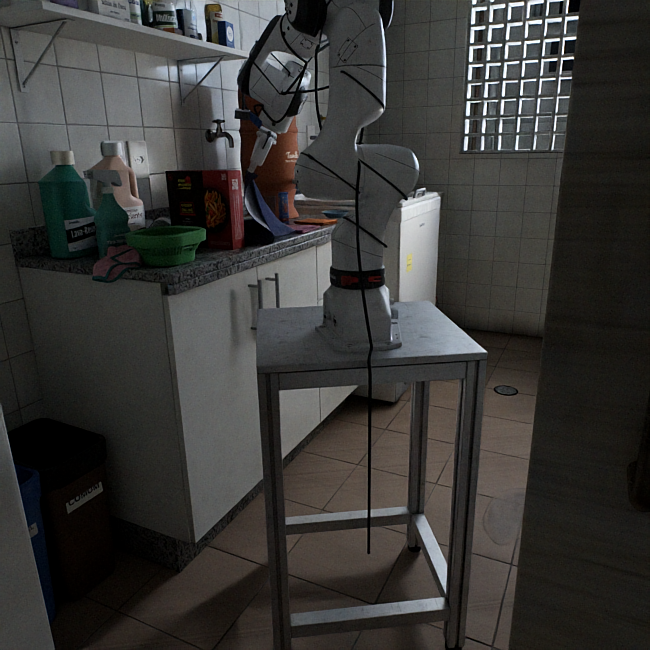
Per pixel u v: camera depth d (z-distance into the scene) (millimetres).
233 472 1635
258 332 1210
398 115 3433
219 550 1663
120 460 1542
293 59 2641
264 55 1334
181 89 1979
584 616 331
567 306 285
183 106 2005
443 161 3394
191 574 1568
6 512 952
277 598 1193
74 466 1385
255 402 1699
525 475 2008
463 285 3562
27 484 1276
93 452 1432
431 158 3420
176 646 1341
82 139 1638
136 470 1524
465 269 3526
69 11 1285
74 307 1442
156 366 1371
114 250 1399
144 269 1308
